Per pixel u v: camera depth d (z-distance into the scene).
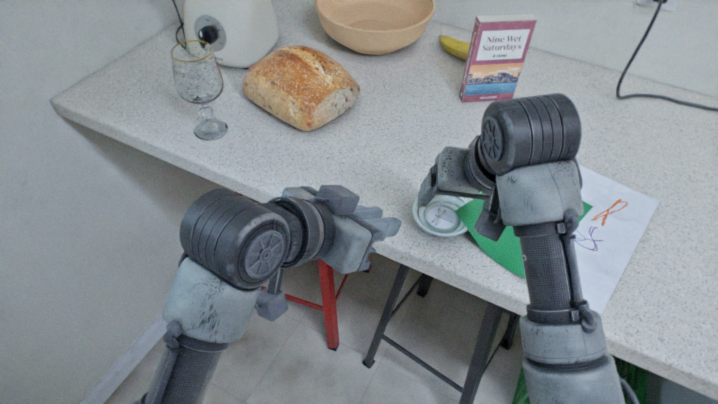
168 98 0.980
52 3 0.909
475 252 0.750
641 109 1.014
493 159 0.458
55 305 1.179
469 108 0.995
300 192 0.530
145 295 1.479
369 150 0.898
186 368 0.410
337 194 0.502
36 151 0.989
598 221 0.800
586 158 0.905
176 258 1.552
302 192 0.533
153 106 0.961
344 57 1.106
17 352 1.128
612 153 0.917
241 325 0.417
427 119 0.966
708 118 1.002
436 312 1.715
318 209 0.484
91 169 1.128
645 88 1.067
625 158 0.909
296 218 0.450
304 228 0.463
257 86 0.917
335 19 1.162
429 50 1.139
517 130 0.424
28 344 1.149
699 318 0.687
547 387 0.431
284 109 0.894
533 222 0.431
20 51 0.889
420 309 1.720
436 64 1.100
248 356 1.582
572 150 0.440
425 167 0.873
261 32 1.037
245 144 0.896
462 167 0.557
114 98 0.974
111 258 1.291
